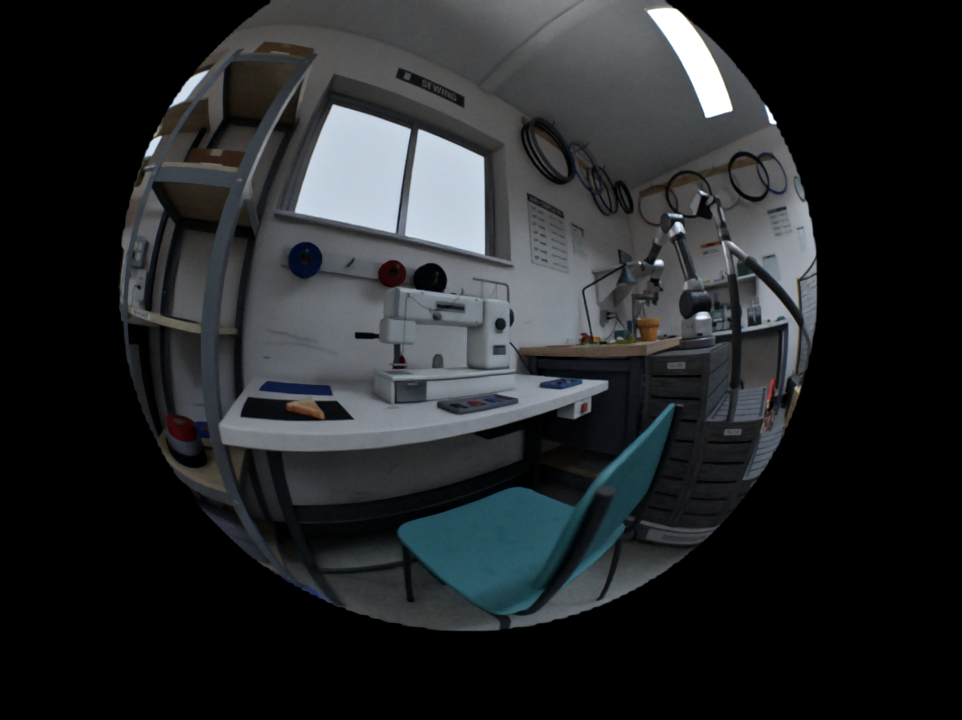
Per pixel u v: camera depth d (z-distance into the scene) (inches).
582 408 31.84
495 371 33.69
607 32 41.50
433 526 18.40
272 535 16.95
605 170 103.46
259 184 30.83
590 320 77.46
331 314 35.98
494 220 66.25
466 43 50.89
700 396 23.06
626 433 35.34
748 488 7.73
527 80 63.30
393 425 18.45
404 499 27.54
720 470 15.91
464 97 60.55
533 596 7.87
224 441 9.99
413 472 38.31
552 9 37.99
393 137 54.31
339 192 45.67
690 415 23.64
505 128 68.34
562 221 75.94
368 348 38.50
